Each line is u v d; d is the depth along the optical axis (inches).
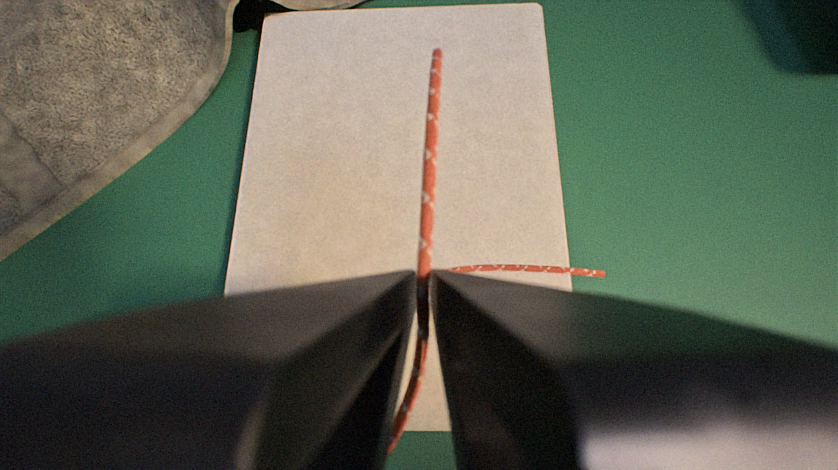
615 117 9.64
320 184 8.37
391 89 8.97
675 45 10.22
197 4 9.09
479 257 7.78
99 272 8.72
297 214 8.19
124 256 8.82
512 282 2.78
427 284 3.64
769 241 8.70
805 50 10.12
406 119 8.73
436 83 4.25
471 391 2.88
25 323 8.42
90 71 9.83
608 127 9.56
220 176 9.34
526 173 8.24
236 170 9.38
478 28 9.35
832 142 9.36
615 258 8.64
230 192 9.22
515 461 2.48
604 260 8.63
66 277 8.70
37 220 8.92
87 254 8.84
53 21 9.74
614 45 10.25
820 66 9.97
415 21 9.49
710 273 8.52
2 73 9.99
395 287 2.88
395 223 8.05
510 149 8.42
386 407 2.78
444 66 9.08
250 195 8.37
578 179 9.19
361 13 9.63
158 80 9.79
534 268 7.55
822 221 8.81
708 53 10.13
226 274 8.66
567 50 10.22
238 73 10.17
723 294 8.39
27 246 8.92
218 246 8.85
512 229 7.91
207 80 9.67
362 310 1.99
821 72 9.92
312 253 7.94
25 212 8.98
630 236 8.78
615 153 9.36
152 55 9.79
